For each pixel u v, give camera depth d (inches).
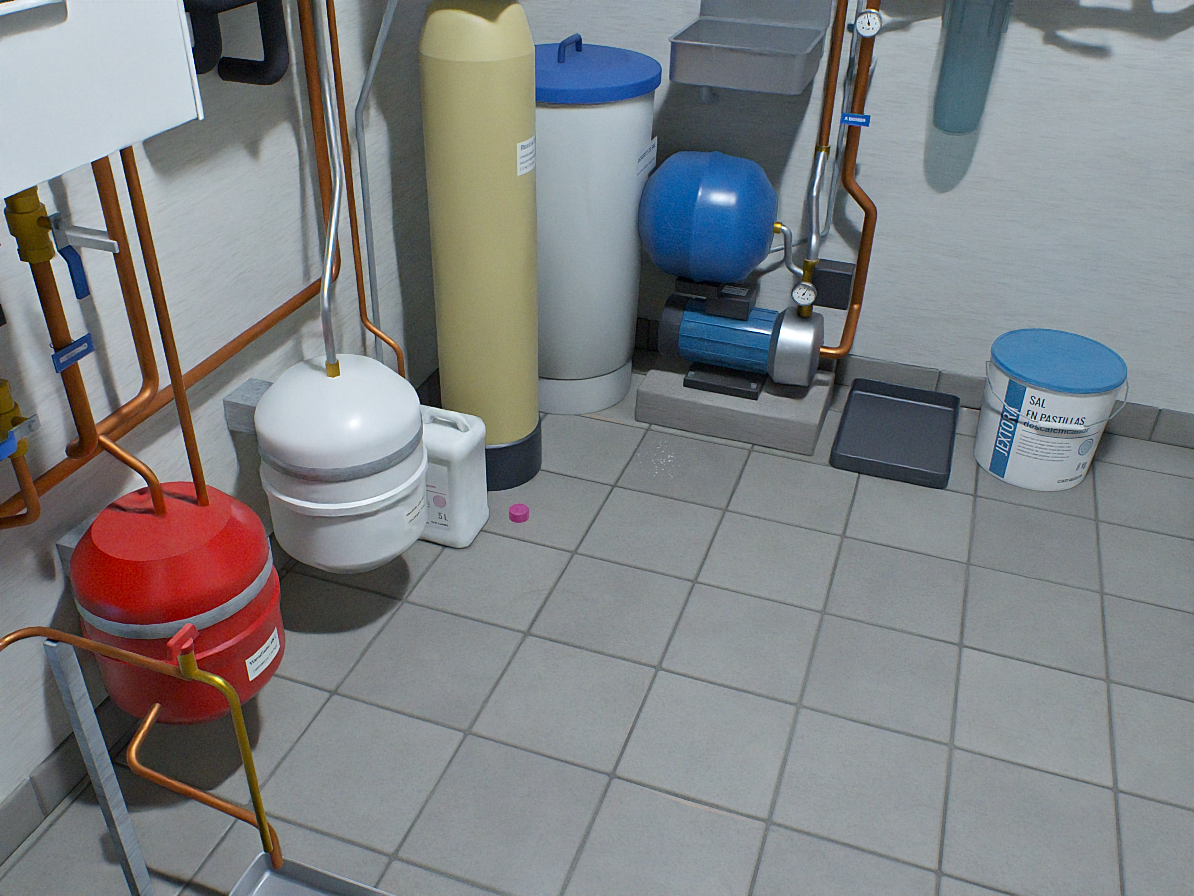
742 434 97.88
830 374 102.41
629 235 94.05
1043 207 92.98
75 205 55.87
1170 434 99.06
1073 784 66.29
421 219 92.83
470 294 81.59
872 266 100.81
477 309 82.21
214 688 58.31
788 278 104.25
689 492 91.66
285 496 68.35
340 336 83.84
